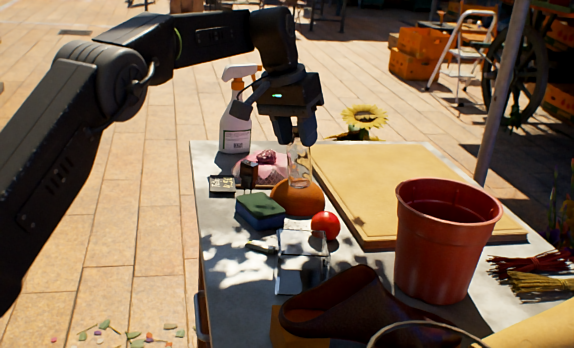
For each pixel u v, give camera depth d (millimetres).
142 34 579
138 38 572
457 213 932
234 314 812
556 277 974
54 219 514
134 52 552
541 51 4264
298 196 1107
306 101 821
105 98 528
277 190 1131
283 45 800
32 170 476
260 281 893
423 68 6024
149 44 591
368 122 1688
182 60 661
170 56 630
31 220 486
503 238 1076
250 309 826
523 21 1547
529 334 700
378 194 1188
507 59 1590
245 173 1149
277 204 1078
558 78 4703
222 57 747
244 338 767
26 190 475
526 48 5134
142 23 603
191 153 1367
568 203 1231
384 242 1018
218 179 1210
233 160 1346
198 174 1255
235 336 769
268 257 960
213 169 1287
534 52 4390
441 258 827
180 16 658
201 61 700
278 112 858
